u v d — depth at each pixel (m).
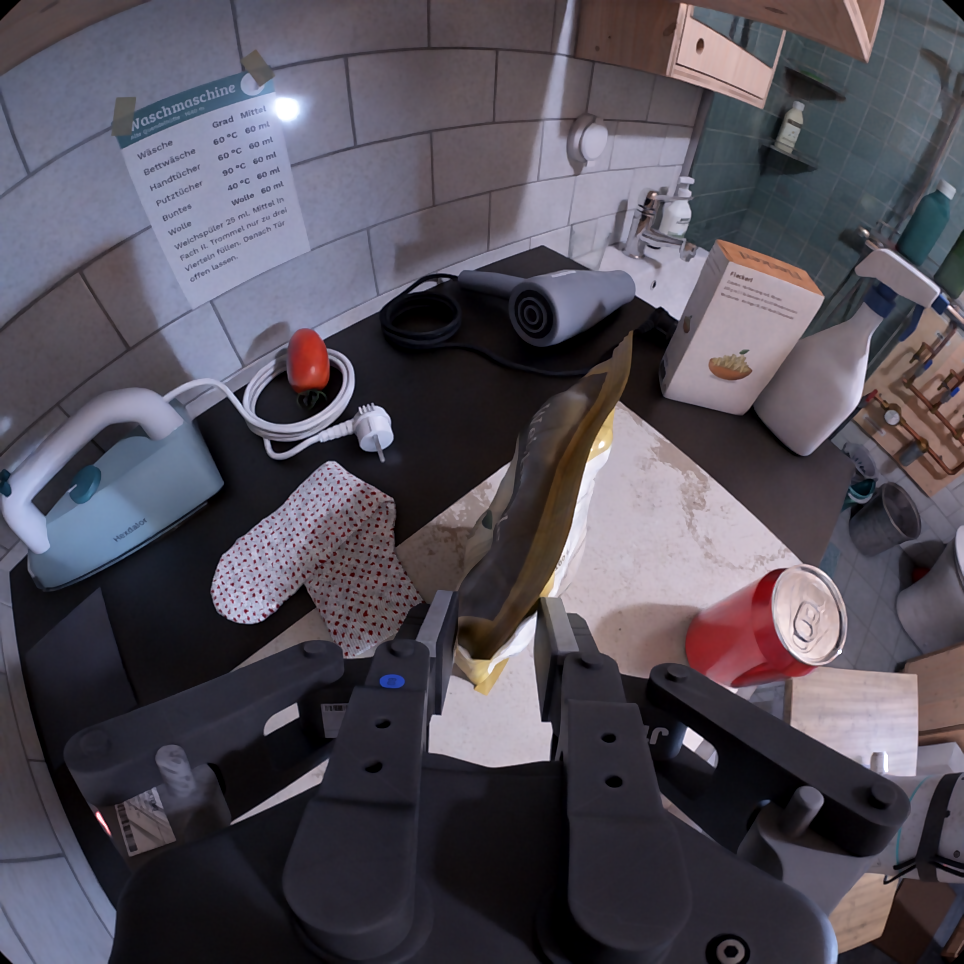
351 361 0.465
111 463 0.291
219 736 0.051
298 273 0.397
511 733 0.267
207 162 0.240
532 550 0.130
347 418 0.417
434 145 0.380
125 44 0.110
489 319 0.512
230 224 0.301
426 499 0.370
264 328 0.415
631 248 0.733
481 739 0.265
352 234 0.409
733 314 0.330
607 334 0.507
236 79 0.198
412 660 0.079
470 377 0.453
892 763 0.297
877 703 0.346
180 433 0.313
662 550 0.348
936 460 0.976
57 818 0.163
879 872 0.173
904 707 0.336
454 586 0.327
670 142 0.630
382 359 0.466
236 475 0.377
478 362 0.466
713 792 0.054
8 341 0.194
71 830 0.168
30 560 0.253
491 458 0.395
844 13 0.071
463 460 0.393
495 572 0.134
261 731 0.058
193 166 0.234
